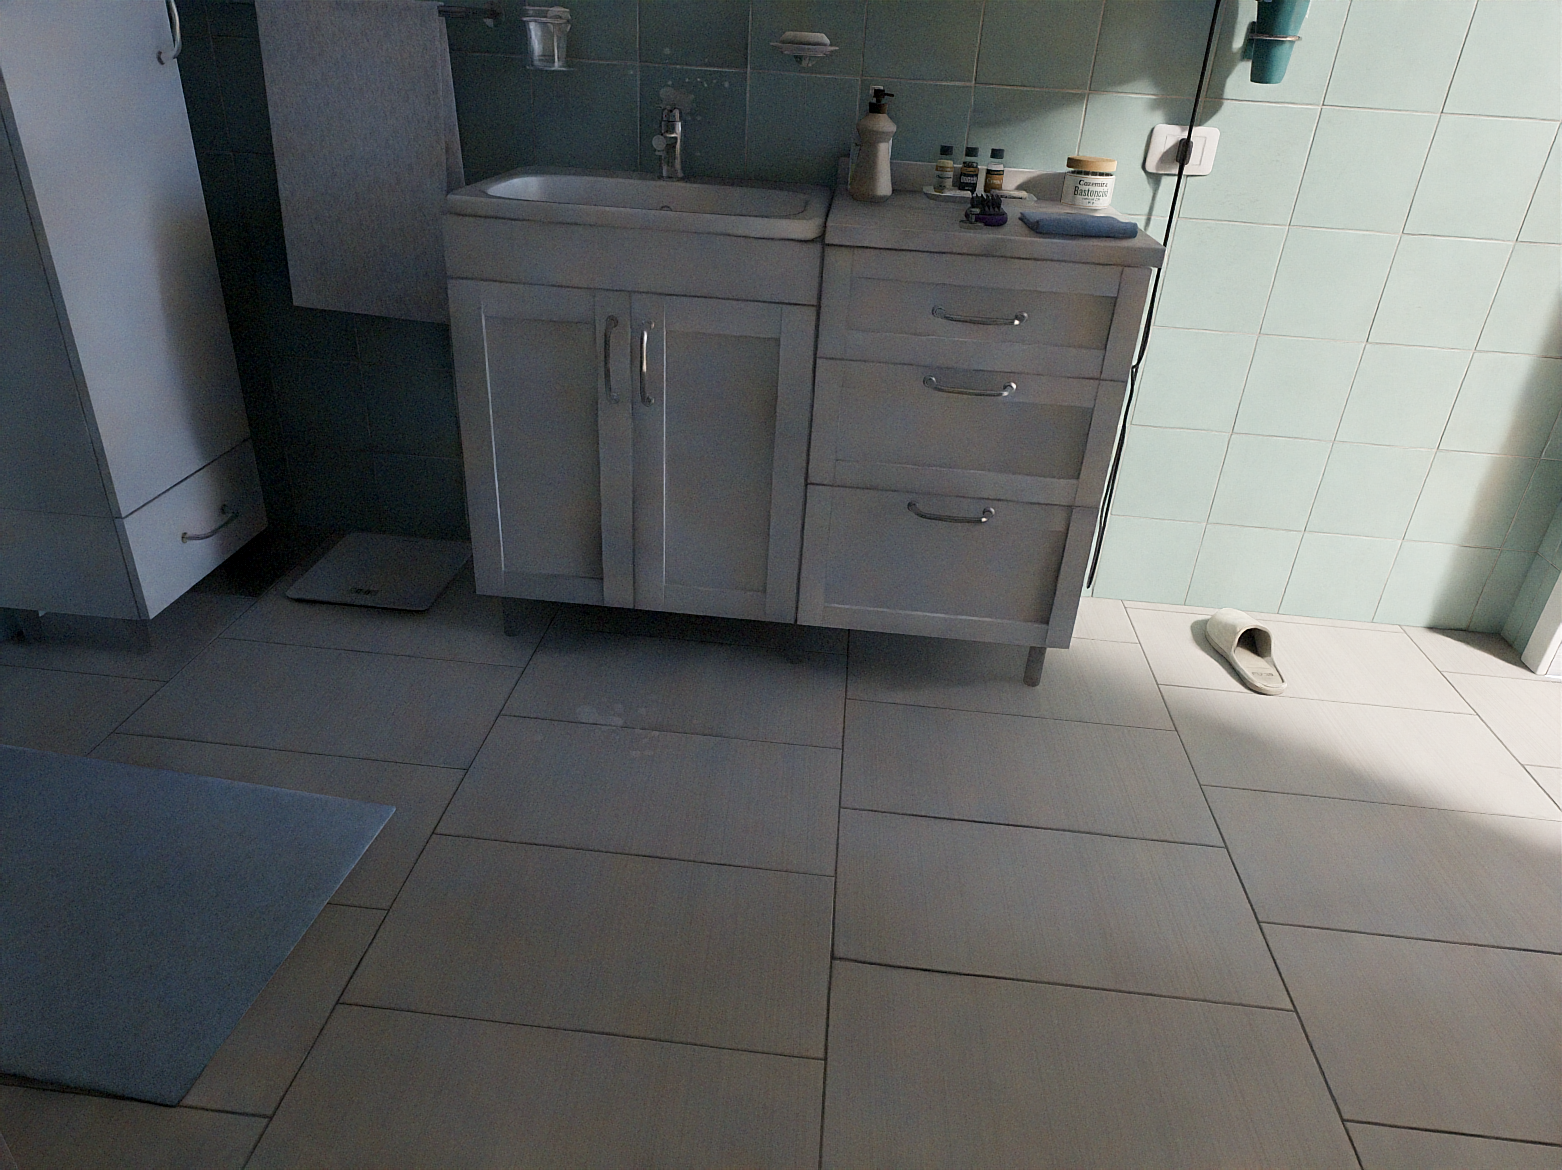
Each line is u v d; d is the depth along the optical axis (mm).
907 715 1858
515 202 1572
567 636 2032
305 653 1930
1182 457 2123
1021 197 1801
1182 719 1893
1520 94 1769
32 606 1823
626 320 1649
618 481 1782
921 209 1720
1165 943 1415
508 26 1865
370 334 2161
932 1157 1127
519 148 1962
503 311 1661
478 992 1285
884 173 1743
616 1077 1192
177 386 1830
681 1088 1184
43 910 1352
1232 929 1445
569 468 1788
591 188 1859
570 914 1404
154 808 1532
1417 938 1450
